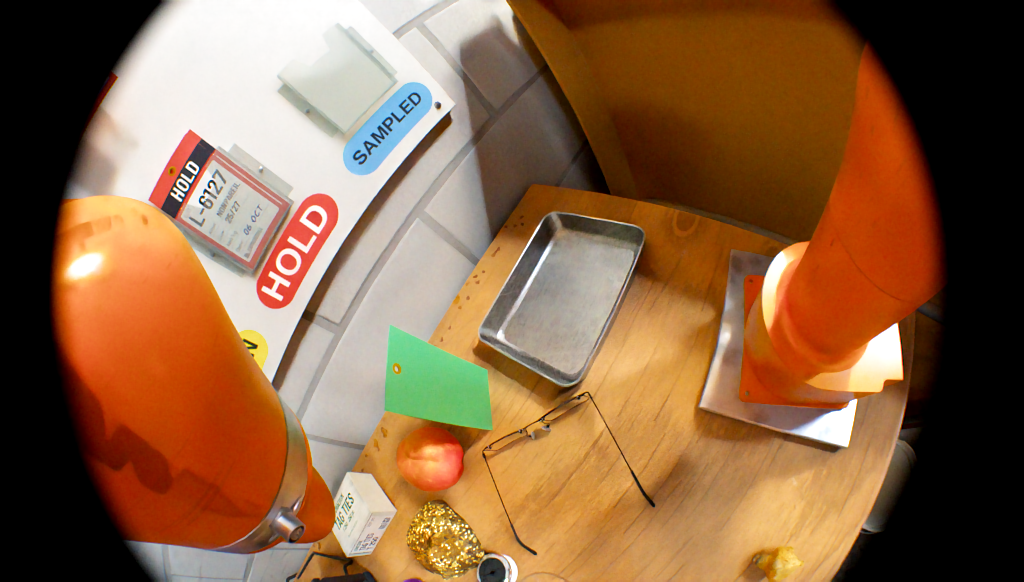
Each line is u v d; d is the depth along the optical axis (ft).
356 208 1.046
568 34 1.135
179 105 0.390
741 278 0.765
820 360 0.364
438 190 1.337
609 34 1.030
